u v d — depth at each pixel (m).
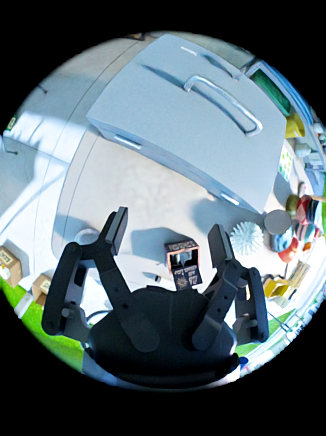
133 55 0.631
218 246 0.102
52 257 0.917
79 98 0.675
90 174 0.209
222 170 0.155
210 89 0.126
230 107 0.137
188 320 0.053
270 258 0.355
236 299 0.081
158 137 0.133
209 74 0.119
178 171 0.217
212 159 0.150
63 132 0.725
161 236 0.259
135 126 0.126
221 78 0.123
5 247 0.758
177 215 0.255
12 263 0.717
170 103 0.125
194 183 0.247
